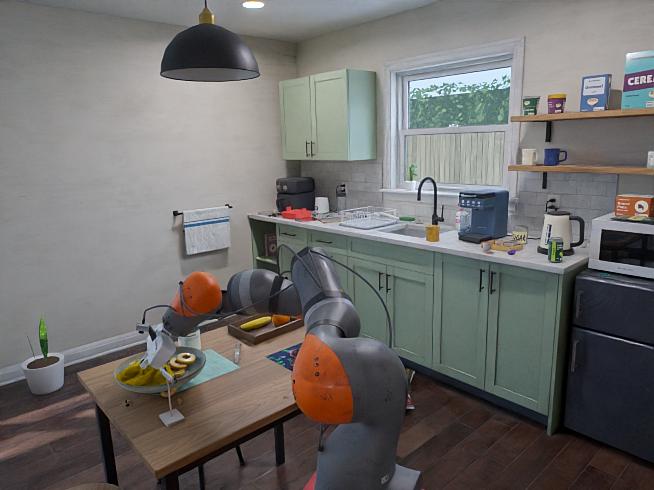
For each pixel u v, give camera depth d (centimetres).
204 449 120.8
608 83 238.6
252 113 412.1
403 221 357.8
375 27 360.5
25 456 237.5
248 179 418.6
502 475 214.3
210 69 157.3
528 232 295.4
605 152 256.6
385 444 94.9
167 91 359.3
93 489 148.8
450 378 293.3
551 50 268.7
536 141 283.5
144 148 353.6
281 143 437.3
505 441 238.2
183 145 373.8
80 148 324.4
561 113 246.9
